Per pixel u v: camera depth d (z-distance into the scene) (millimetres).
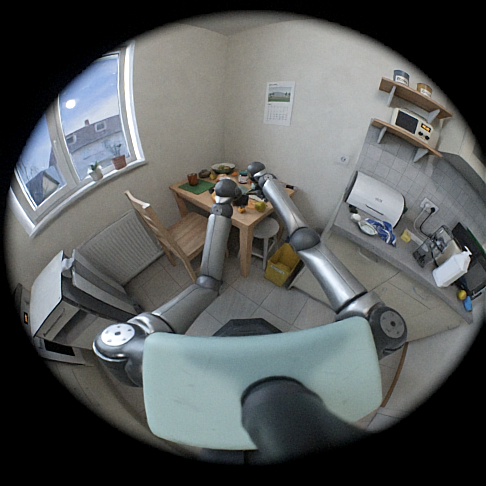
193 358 99
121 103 356
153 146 750
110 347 90
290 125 811
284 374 91
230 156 1351
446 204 352
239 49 363
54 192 297
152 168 859
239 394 74
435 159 285
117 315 572
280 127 865
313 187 1067
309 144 843
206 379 83
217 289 432
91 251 625
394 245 466
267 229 1155
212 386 78
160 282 1182
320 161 886
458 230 283
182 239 1019
